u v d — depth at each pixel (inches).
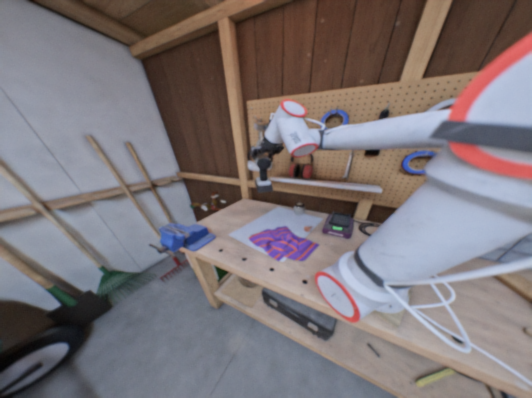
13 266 30.92
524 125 3.74
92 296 40.64
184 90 41.44
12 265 30.75
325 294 13.98
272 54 29.26
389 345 29.81
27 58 28.98
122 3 31.10
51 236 36.52
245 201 46.42
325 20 24.22
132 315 42.49
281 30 27.03
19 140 30.24
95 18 32.81
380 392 29.32
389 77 24.27
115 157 42.83
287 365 32.90
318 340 30.62
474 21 18.96
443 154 5.79
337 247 26.53
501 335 14.59
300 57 27.72
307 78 28.76
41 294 37.34
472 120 4.48
